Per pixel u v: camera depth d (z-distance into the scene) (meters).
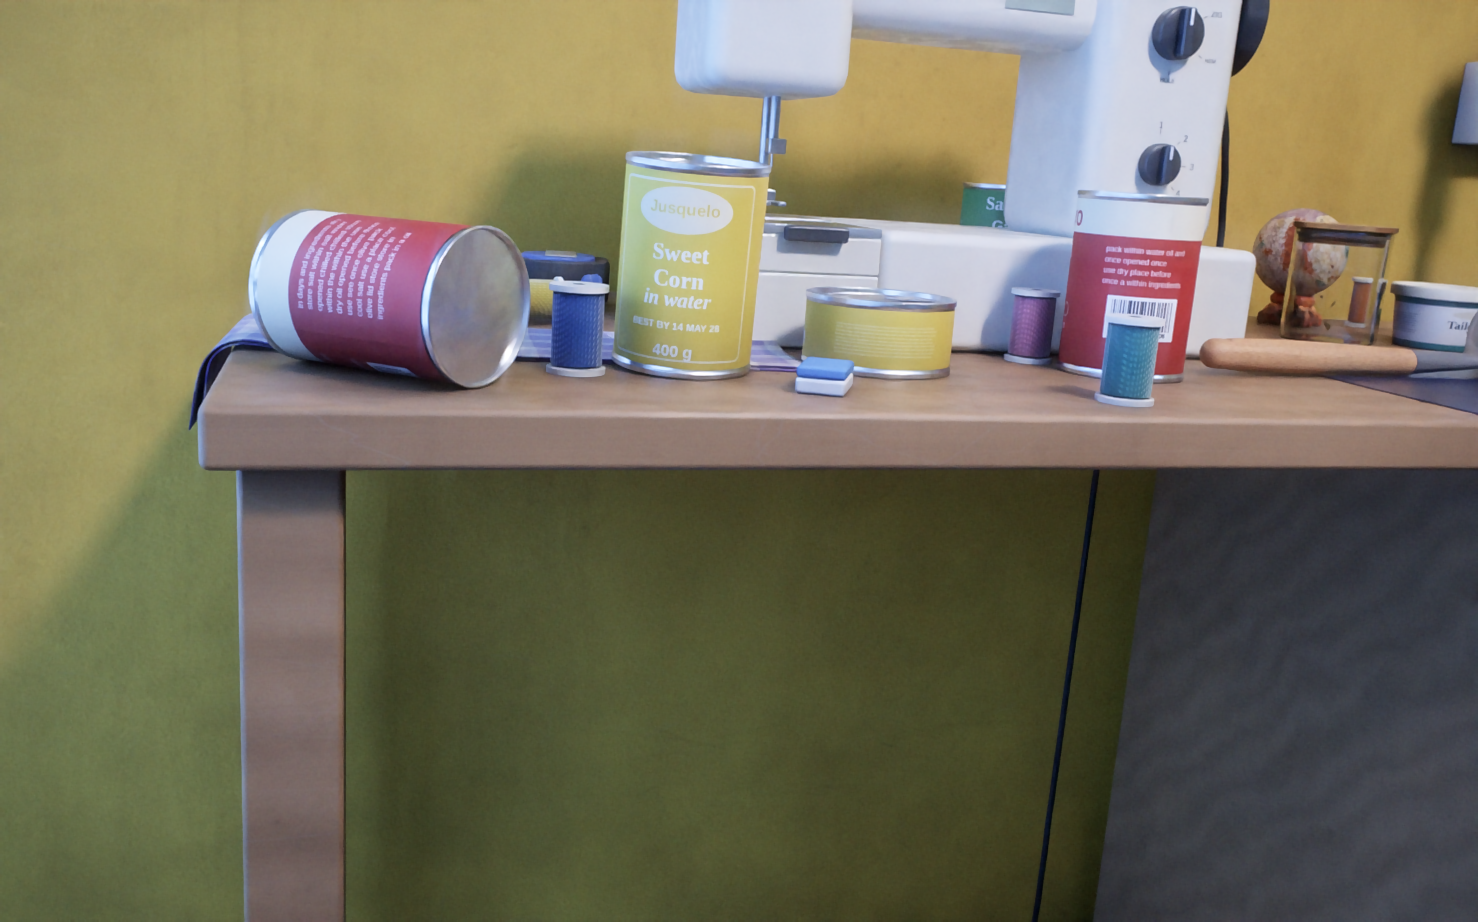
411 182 1.070
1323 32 1.264
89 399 1.043
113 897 1.143
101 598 1.081
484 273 0.596
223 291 1.051
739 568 1.231
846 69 0.825
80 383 1.038
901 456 0.613
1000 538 1.300
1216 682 1.176
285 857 0.597
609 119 1.101
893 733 1.319
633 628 1.216
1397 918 0.974
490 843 1.228
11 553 1.054
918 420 0.611
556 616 1.193
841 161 1.165
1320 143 1.292
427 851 1.213
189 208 1.030
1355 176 1.312
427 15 1.043
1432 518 0.942
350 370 0.627
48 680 1.085
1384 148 1.314
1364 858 1.005
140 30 0.991
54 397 1.035
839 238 0.786
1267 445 0.668
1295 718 1.078
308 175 1.048
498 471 1.147
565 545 1.179
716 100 1.122
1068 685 1.215
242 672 0.572
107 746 1.111
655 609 1.218
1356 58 1.281
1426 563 0.947
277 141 1.035
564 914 1.267
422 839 1.209
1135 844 1.297
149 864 1.145
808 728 1.292
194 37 1.002
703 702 1.254
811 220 0.875
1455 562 0.922
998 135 1.199
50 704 1.090
